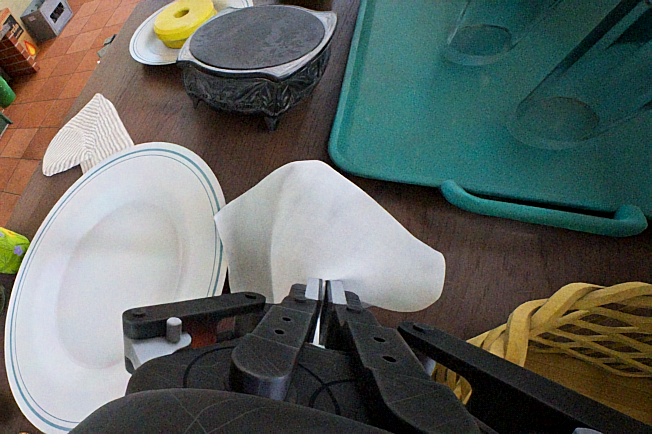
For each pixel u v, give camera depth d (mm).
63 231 287
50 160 351
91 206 288
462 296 156
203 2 306
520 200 158
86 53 1903
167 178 255
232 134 270
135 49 362
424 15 223
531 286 143
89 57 1858
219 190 222
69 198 293
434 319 159
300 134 240
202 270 210
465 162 175
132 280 254
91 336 251
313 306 88
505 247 154
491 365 51
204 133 284
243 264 214
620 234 113
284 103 215
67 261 292
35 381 236
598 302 80
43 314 270
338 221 135
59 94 1833
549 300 86
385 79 220
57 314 275
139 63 376
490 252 157
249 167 250
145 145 272
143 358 72
